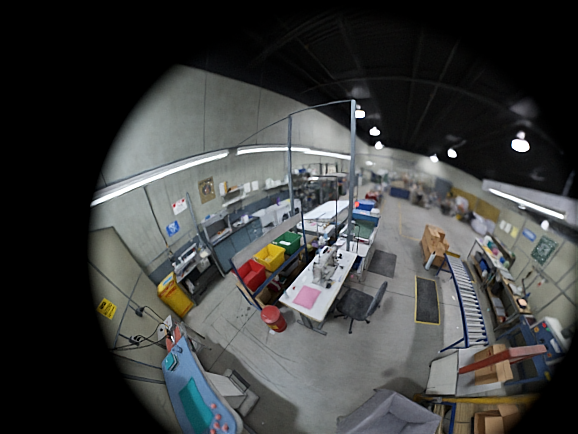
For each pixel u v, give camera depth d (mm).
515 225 1065
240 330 1523
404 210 6701
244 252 1283
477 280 2311
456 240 4264
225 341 1243
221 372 748
